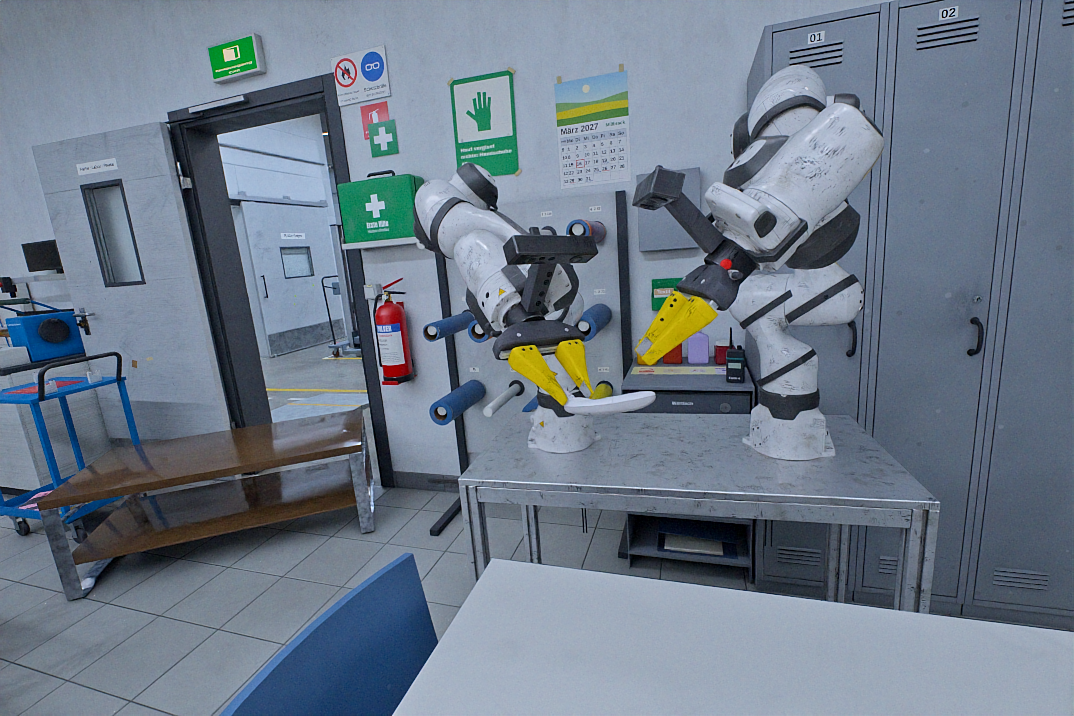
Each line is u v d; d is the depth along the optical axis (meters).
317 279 8.232
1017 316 1.332
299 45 2.365
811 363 1.013
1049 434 1.367
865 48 1.308
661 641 0.620
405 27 2.186
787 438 1.043
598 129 2.030
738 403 1.663
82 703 1.485
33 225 3.243
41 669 1.631
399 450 2.707
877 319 1.436
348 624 0.604
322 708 0.558
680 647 0.608
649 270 2.090
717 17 1.818
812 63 1.351
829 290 0.945
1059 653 0.554
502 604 0.709
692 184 1.892
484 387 2.406
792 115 0.718
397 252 2.444
